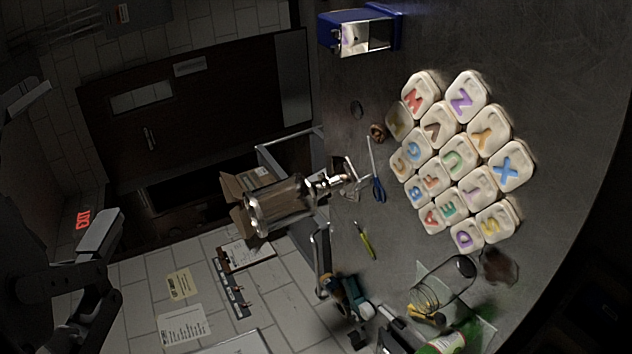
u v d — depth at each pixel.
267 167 1.911
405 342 0.908
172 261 1.791
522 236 0.434
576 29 0.274
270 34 2.672
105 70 2.224
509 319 0.479
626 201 0.784
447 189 0.559
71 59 2.034
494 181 0.460
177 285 1.623
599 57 0.256
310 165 3.736
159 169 2.689
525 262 0.433
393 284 0.882
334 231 1.179
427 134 0.569
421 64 0.555
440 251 0.648
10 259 0.084
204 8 2.435
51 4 1.767
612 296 0.760
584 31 0.265
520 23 0.349
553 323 0.730
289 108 3.080
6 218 0.088
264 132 3.063
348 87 0.804
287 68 2.889
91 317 0.121
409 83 0.571
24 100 0.111
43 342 0.083
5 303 0.072
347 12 0.577
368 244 0.958
